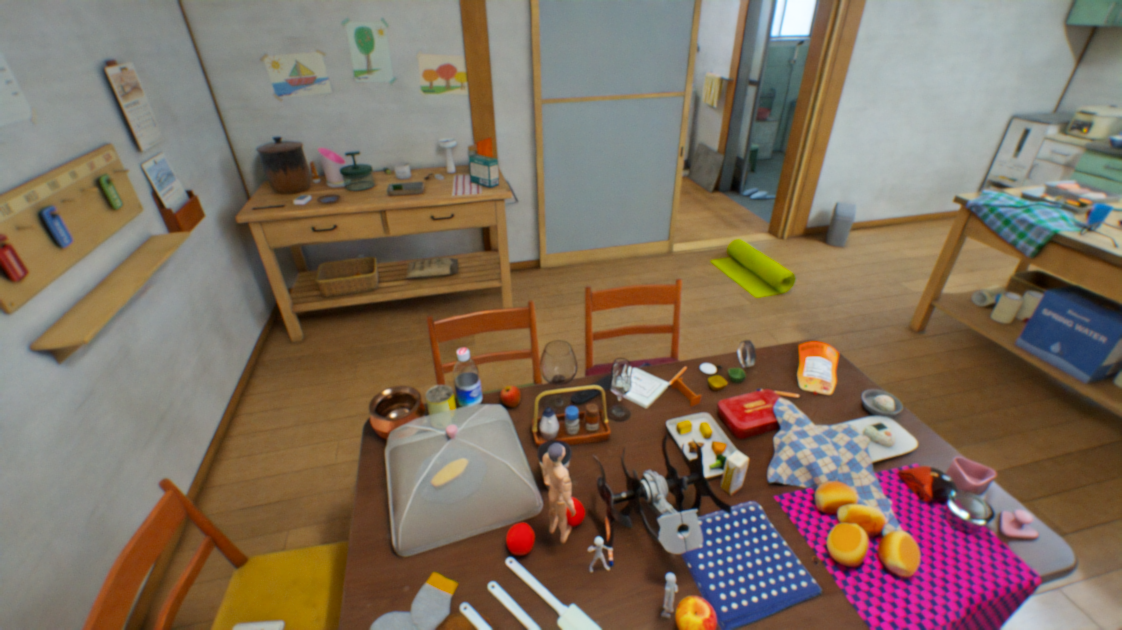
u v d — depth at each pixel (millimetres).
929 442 1375
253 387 2757
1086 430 2424
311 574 1361
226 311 2674
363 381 2791
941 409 2556
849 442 1317
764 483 1265
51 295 1534
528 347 3045
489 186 2972
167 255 1934
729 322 3254
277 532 2005
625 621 990
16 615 1280
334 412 2584
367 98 3067
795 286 3645
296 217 2705
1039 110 4333
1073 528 1983
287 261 3460
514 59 3150
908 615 991
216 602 1774
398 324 3275
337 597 1308
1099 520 2012
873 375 2789
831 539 1084
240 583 1347
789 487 1254
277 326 3270
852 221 4076
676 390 1566
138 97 2090
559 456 987
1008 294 2786
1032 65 4082
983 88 4083
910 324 3164
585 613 1003
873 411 1440
